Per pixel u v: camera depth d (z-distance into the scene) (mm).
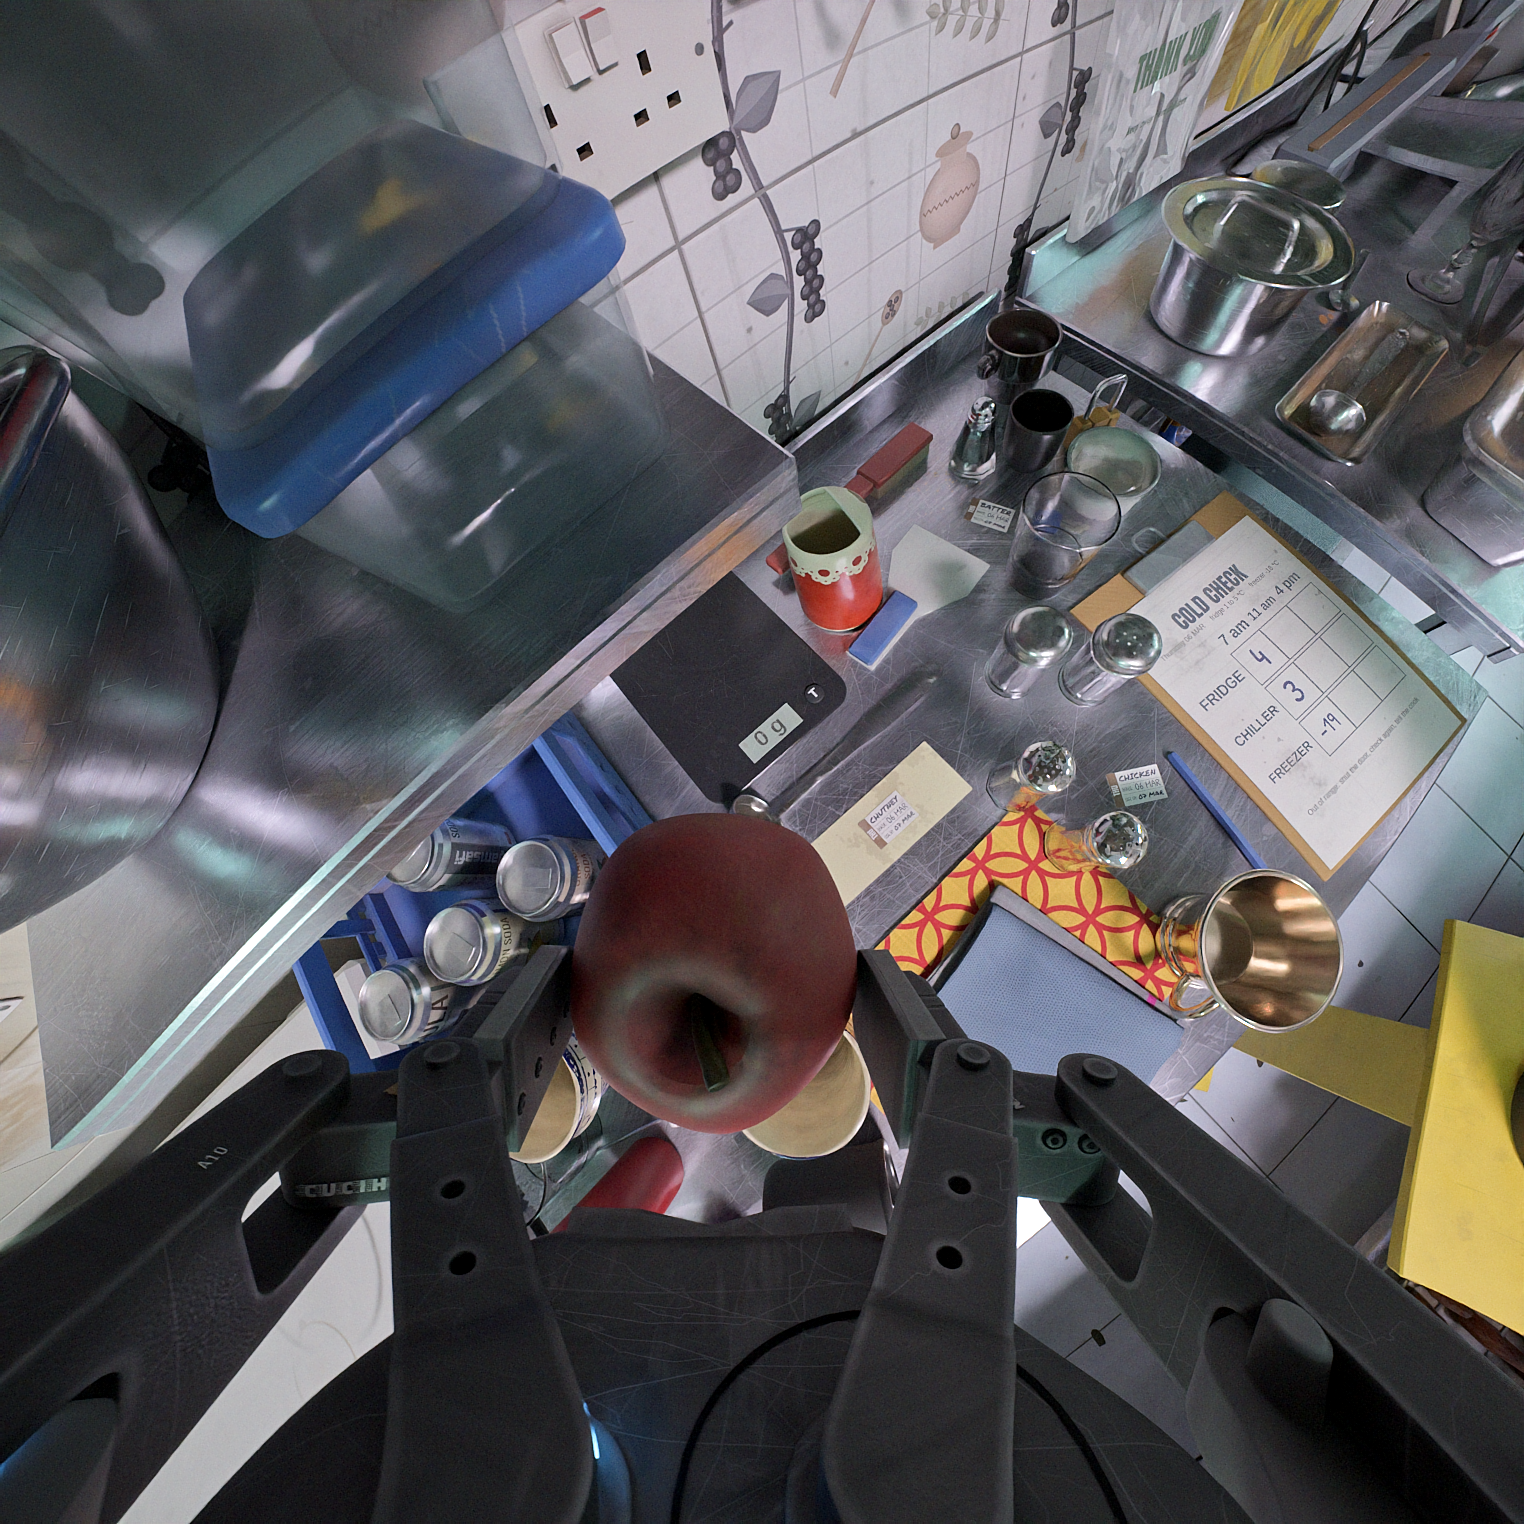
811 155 339
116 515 126
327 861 162
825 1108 322
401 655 181
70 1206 616
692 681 514
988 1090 70
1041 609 389
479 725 167
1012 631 392
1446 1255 281
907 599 501
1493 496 357
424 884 396
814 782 478
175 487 240
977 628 497
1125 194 466
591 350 211
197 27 142
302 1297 410
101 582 119
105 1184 640
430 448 212
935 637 502
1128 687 455
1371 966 974
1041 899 416
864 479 534
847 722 493
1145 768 433
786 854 109
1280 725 416
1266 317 454
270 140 172
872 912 441
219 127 159
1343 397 419
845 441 571
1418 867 1006
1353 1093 454
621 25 198
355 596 194
